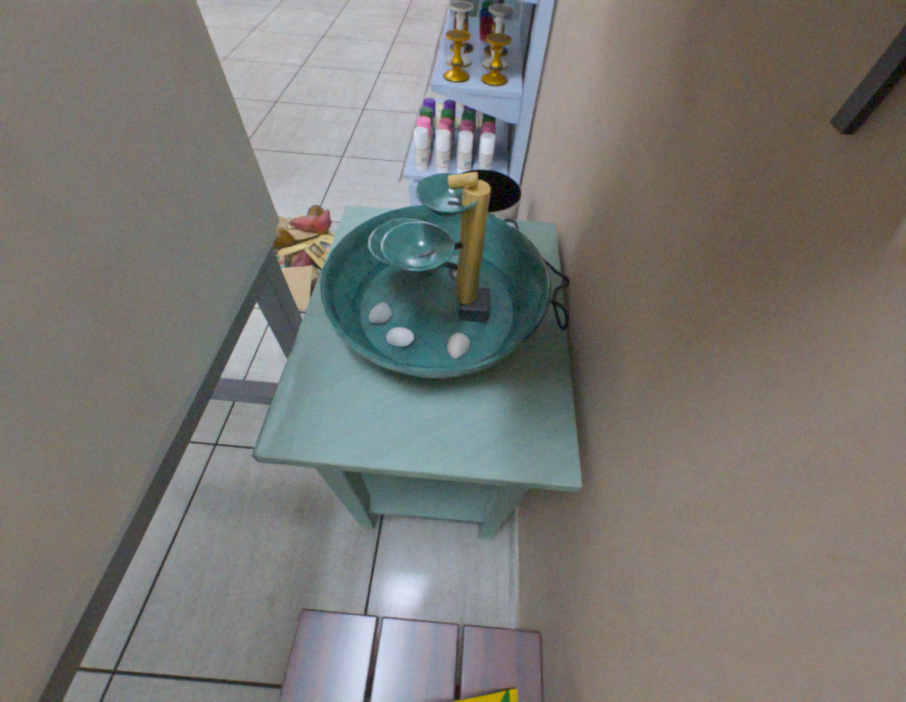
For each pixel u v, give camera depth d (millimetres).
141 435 389
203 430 1175
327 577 978
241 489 1086
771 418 234
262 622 922
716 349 290
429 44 2898
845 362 193
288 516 1052
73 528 324
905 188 174
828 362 202
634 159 471
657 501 352
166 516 1040
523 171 1534
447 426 551
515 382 596
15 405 274
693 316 322
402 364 499
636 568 378
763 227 254
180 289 417
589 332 580
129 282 351
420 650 546
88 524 337
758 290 254
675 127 380
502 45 1260
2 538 276
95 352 332
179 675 865
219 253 486
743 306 266
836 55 214
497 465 523
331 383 582
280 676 870
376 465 517
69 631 341
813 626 198
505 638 557
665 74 411
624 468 424
